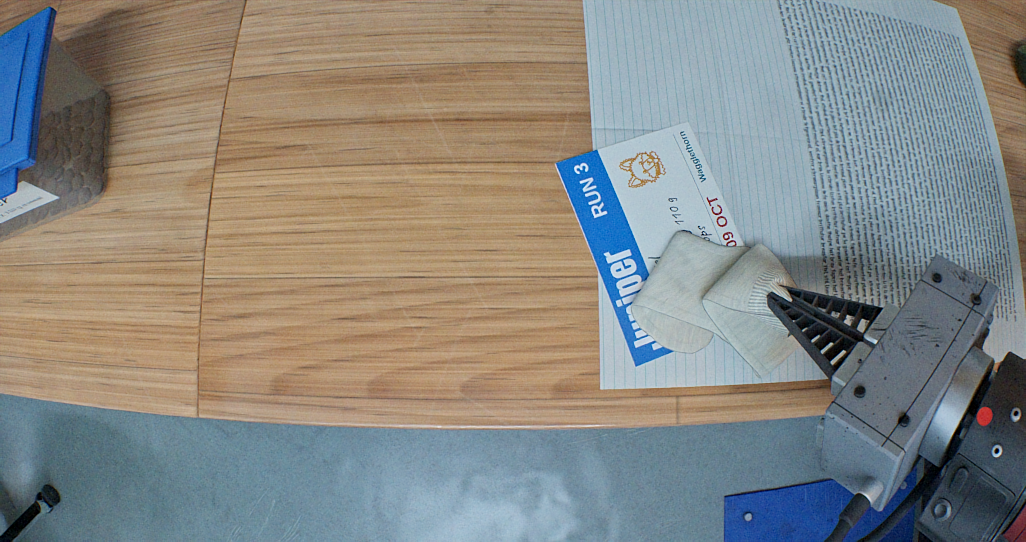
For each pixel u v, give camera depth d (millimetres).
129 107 456
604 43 459
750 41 460
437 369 419
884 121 449
